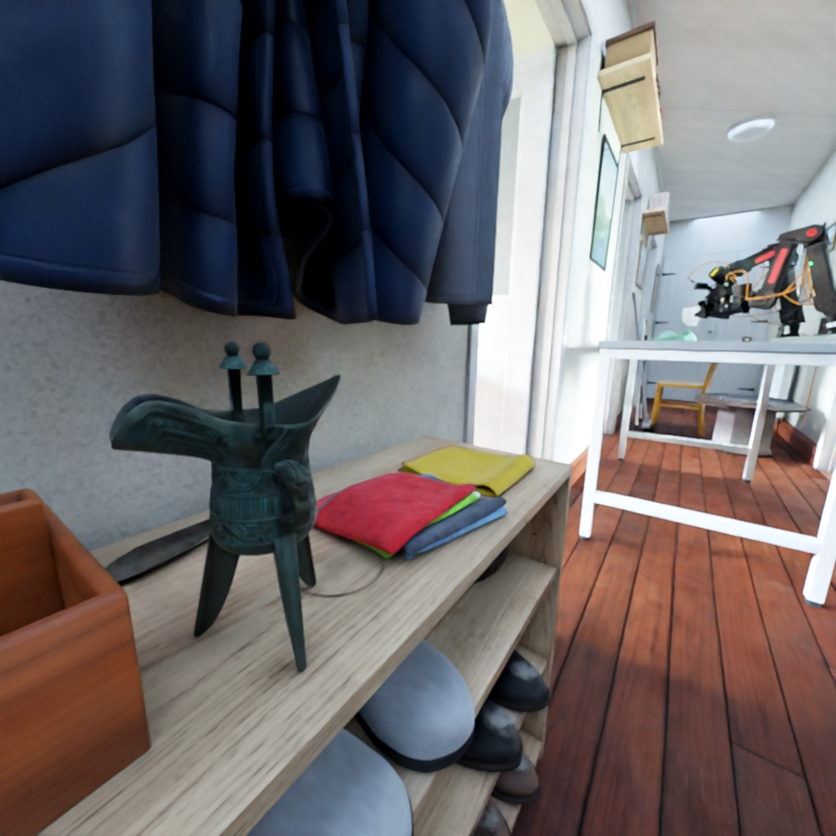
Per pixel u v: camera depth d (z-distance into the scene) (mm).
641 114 1831
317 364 573
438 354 849
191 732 194
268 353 201
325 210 359
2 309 304
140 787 170
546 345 1694
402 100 420
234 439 205
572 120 1510
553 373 1706
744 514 1837
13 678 141
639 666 962
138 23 231
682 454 2820
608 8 1592
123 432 180
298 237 424
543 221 1638
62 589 218
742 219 4802
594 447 1489
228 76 285
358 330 634
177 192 309
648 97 1704
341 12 300
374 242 486
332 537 386
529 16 1642
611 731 799
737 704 865
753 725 817
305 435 222
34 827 152
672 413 4520
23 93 201
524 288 1678
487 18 418
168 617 273
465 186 599
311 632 261
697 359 1261
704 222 5023
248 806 165
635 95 1691
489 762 509
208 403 447
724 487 2181
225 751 185
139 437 185
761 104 2664
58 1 197
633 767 732
